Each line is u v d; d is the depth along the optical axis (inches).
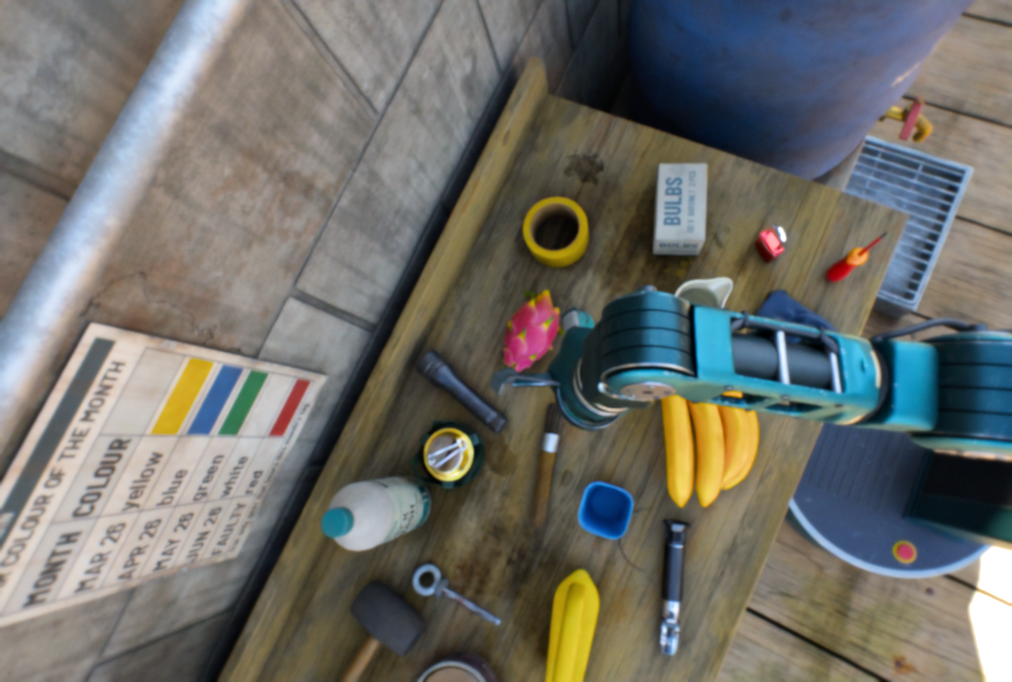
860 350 16.36
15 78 13.07
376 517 27.10
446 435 32.49
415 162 30.17
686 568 30.83
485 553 32.89
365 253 29.38
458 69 30.27
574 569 31.86
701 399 16.32
